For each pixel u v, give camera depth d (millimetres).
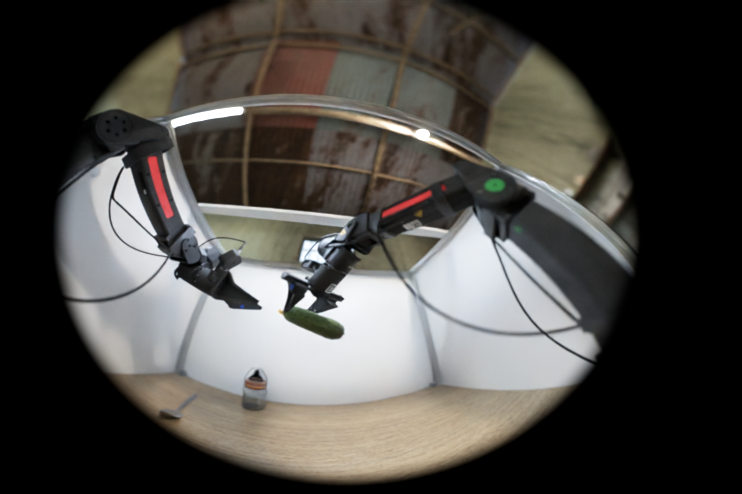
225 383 177
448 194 180
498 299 233
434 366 307
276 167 1556
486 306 260
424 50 613
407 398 206
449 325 357
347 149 1524
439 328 392
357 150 1544
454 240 441
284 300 473
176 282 264
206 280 202
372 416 137
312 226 1815
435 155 1580
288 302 269
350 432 82
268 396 189
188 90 648
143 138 61
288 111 800
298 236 1632
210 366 202
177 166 218
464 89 930
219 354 247
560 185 516
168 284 231
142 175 87
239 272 512
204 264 229
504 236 119
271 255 1347
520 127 761
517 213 94
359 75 977
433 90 1049
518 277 199
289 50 663
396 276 652
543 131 504
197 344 240
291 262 1340
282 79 923
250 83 883
